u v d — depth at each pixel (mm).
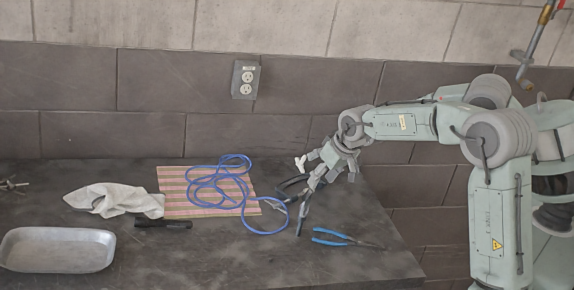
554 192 1184
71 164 1706
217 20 1644
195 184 1713
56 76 1617
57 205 1549
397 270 1549
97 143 1758
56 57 1589
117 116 1726
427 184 2205
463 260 2501
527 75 2042
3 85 1595
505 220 1027
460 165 2194
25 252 1375
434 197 2253
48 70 1603
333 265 1524
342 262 1539
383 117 1224
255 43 1711
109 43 1603
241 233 1570
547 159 1183
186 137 1824
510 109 1057
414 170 2149
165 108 1752
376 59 1853
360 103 1924
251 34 1693
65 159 1722
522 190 1037
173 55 1668
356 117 1276
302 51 1765
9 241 1378
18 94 1618
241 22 1666
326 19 1728
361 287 1503
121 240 1476
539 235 1226
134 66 1657
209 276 1420
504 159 1006
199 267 1440
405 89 1940
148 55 1649
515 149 1007
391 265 1561
